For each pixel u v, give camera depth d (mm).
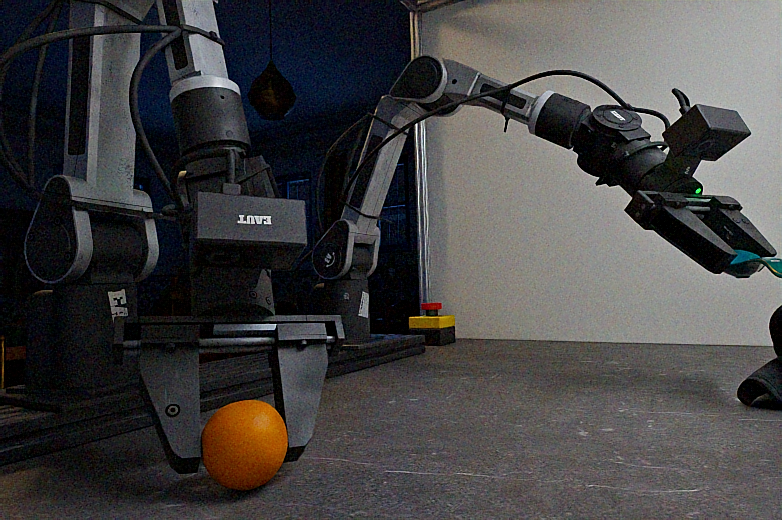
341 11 3966
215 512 294
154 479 349
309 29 4229
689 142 543
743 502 286
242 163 443
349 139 6564
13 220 5833
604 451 377
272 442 311
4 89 5266
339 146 6639
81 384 465
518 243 1094
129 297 497
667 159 588
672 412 478
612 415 474
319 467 362
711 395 540
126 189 512
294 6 3875
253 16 3999
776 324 506
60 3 486
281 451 317
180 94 446
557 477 330
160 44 420
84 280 470
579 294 1031
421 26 1215
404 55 4767
